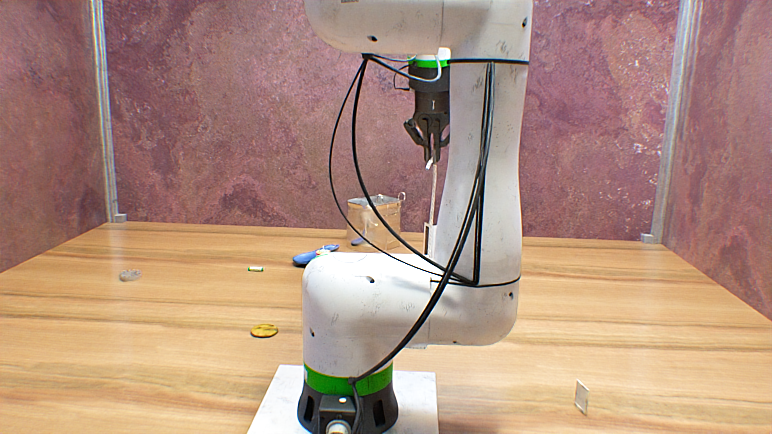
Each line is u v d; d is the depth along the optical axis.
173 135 1.985
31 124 1.609
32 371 1.022
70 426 0.868
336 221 2.027
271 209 2.029
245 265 1.629
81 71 1.843
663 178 1.904
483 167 0.651
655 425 0.913
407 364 1.094
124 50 1.926
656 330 1.269
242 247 1.795
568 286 1.530
